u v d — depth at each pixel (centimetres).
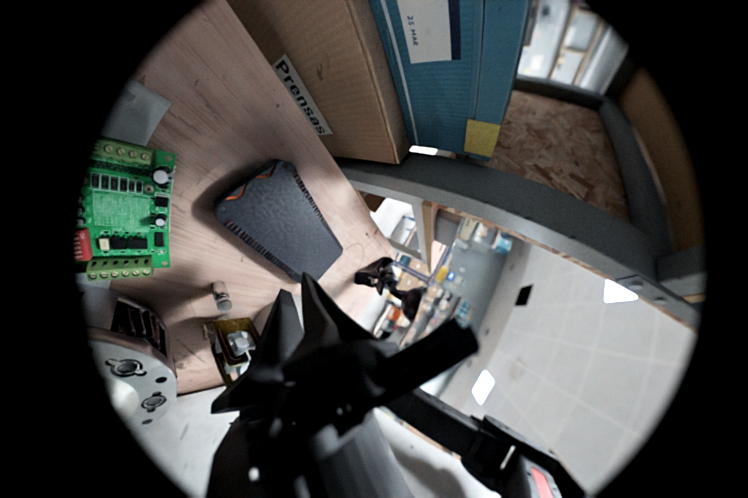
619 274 8.7
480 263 558.7
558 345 146.5
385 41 6.8
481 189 14.4
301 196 12.6
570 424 72.8
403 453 15.0
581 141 16.0
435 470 13.2
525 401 142.7
